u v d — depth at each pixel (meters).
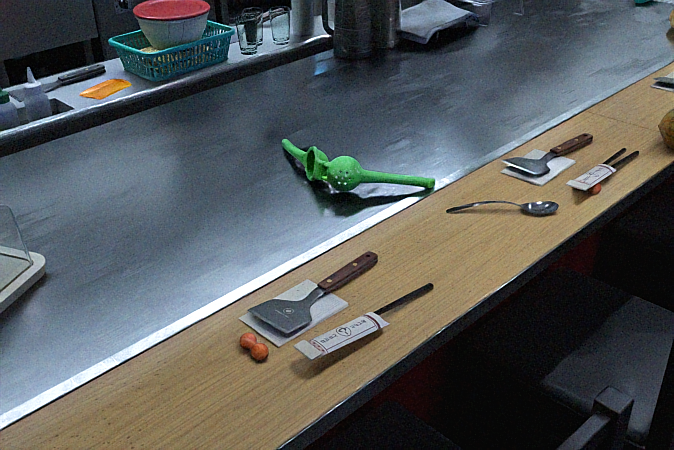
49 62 3.618
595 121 1.507
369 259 1.069
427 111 1.588
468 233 1.152
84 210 1.257
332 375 0.885
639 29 2.049
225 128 1.540
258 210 1.240
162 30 1.765
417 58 1.890
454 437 1.633
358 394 0.867
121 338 0.962
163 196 1.292
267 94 1.701
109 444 0.802
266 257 1.117
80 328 0.982
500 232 1.151
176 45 1.803
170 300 1.030
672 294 1.727
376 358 0.909
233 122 1.566
